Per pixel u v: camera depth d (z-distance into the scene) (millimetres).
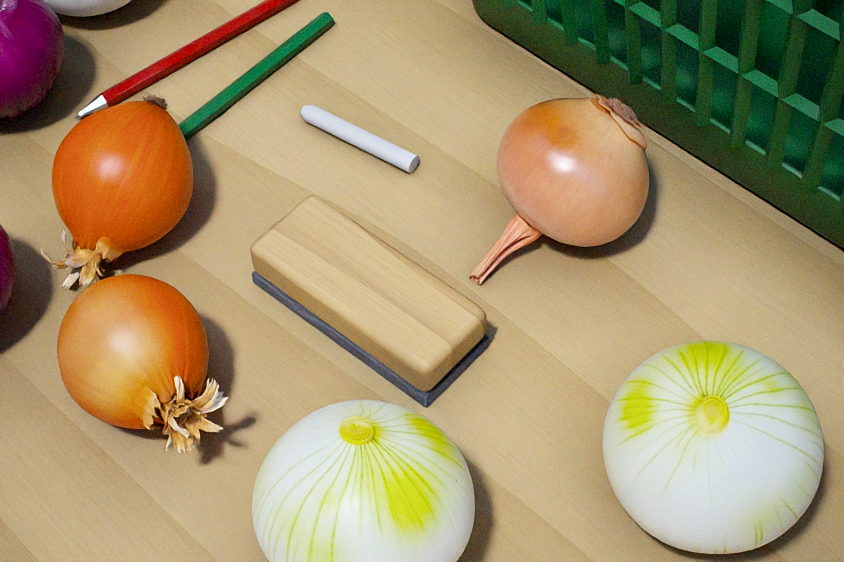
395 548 530
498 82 755
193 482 615
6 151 733
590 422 629
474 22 783
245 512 606
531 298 670
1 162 729
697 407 547
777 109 627
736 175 700
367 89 754
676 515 551
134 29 786
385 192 711
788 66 601
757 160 677
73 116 747
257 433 629
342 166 722
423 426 560
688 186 709
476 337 636
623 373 644
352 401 572
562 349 653
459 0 794
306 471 539
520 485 611
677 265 680
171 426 588
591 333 658
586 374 644
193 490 613
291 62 768
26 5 703
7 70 692
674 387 558
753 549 591
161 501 610
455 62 765
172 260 688
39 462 623
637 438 559
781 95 618
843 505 602
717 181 711
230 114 746
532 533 597
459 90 752
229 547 597
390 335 623
